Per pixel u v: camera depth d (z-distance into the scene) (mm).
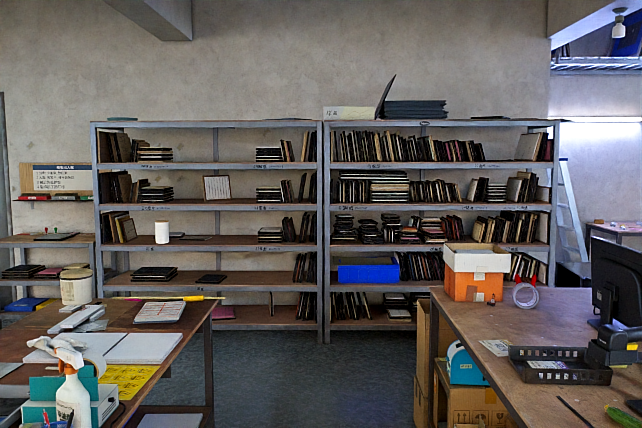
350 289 4330
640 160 6174
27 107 5021
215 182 4539
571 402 1452
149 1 3761
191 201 4528
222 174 5053
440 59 4901
